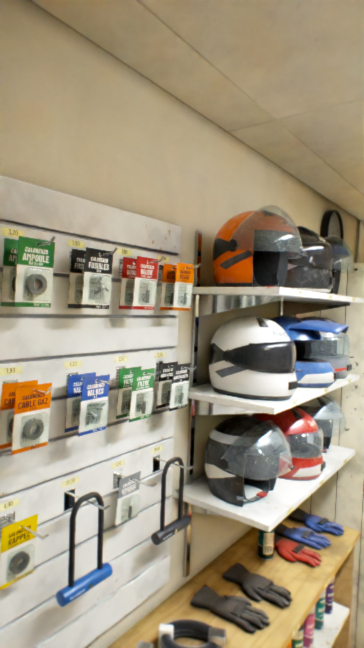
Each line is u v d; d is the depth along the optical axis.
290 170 2.068
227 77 1.263
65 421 1.041
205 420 1.631
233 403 1.343
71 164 1.078
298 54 1.130
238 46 1.105
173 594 1.515
